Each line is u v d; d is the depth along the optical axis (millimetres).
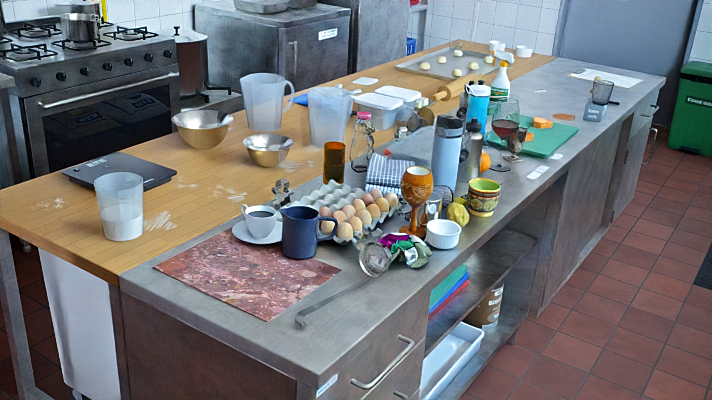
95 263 1657
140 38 3600
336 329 1467
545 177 2292
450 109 2914
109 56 3398
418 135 2599
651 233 3877
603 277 3410
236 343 1446
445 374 2288
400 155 2402
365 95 2668
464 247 1825
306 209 1751
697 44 5220
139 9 4449
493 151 2487
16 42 3440
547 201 2584
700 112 4985
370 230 1884
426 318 1774
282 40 4421
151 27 4567
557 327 3003
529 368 2738
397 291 1614
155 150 2324
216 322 1467
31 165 3242
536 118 2736
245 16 4525
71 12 3775
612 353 2856
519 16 5910
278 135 2306
